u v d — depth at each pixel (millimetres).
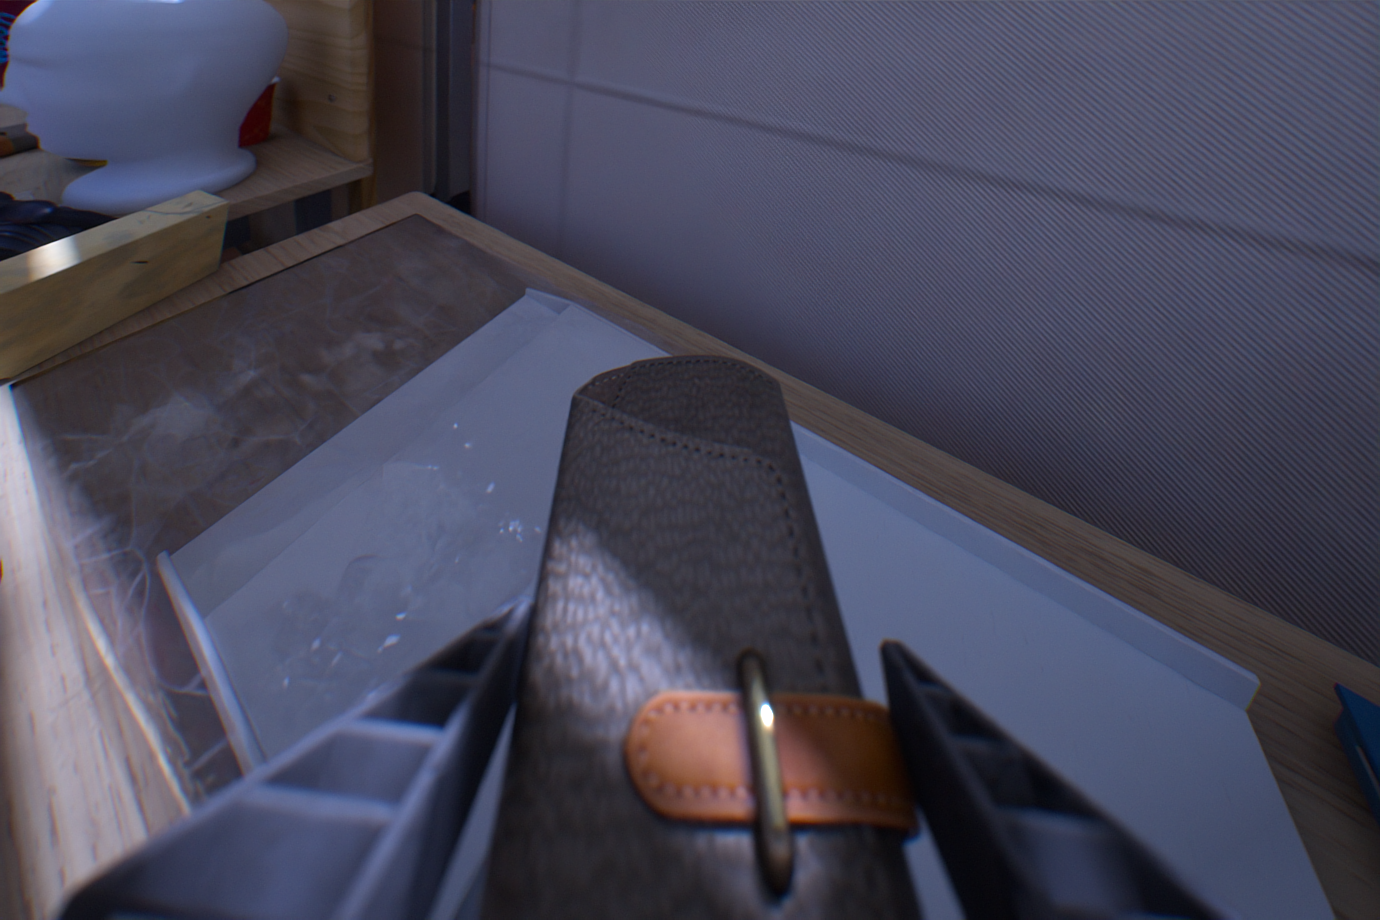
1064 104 274
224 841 57
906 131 320
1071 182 276
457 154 600
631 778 76
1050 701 171
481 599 178
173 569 186
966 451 325
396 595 178
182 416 261
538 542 197
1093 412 285
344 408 271
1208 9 239
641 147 445
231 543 202
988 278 305
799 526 110
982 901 62
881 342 346
